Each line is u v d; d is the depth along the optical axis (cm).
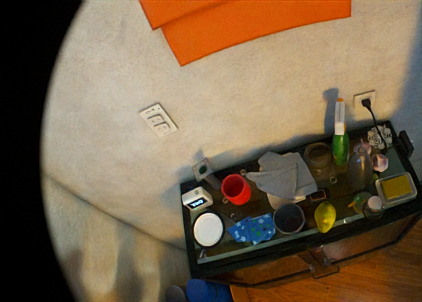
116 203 82.0
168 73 51.1
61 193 56.5
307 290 153.6
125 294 76.9
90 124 48.7
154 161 73.3
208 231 78.8
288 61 63.3
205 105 64.5
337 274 158.8
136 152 66.2
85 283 55.0
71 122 44.0
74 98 39.8
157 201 93.0
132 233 100.7
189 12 36.3
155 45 43.5
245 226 79.4
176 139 70.0
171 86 54.5
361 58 70.7
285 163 89.5
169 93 55.8
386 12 59.3
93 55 35.7
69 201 60.5
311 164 89.4
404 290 153.7
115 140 58.1
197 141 74.7
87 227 68.0
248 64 59.4
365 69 74.9
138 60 44.0
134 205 88.5
